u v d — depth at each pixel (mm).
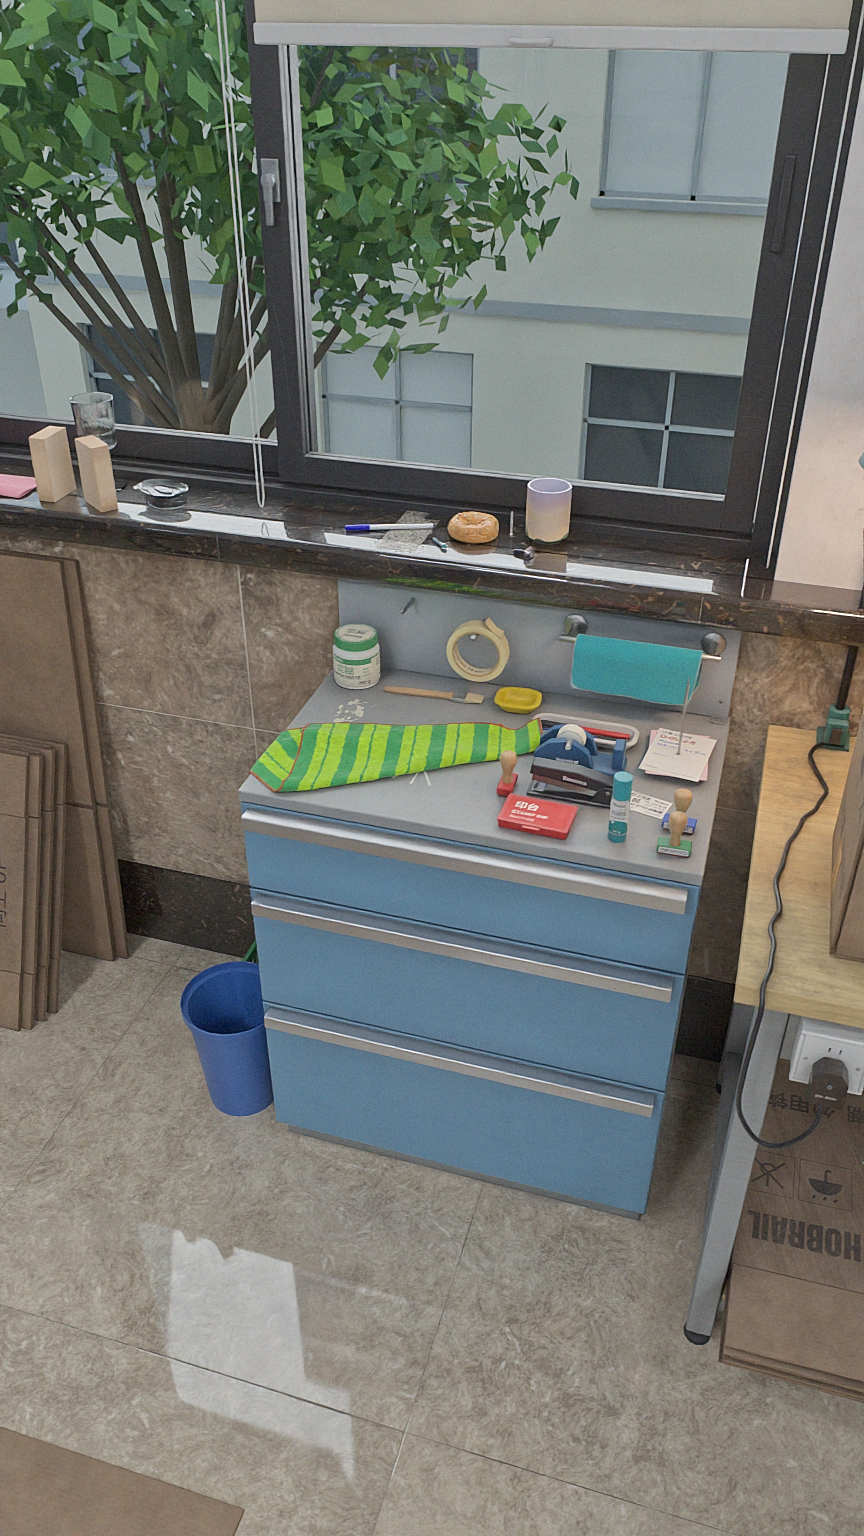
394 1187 2068
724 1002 2224
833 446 1644
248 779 1726
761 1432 1715
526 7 1494
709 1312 1776
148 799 2387
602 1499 1637
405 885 1707
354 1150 2134
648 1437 1708
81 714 2253
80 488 2091
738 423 1774
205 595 2072
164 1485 1645
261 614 2059
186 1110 2209
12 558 2122
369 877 1719
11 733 2319
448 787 1711
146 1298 1888
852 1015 1348
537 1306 1880
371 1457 1683
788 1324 1643
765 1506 1630
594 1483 1655
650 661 1786
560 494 1829
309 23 1571
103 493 1980
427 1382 1776
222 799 2327
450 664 1904
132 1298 1888
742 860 2043
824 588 1749
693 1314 1790
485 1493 1643
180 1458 1680
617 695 1838
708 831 1623
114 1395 1756
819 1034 1366
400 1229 1997
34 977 2354
